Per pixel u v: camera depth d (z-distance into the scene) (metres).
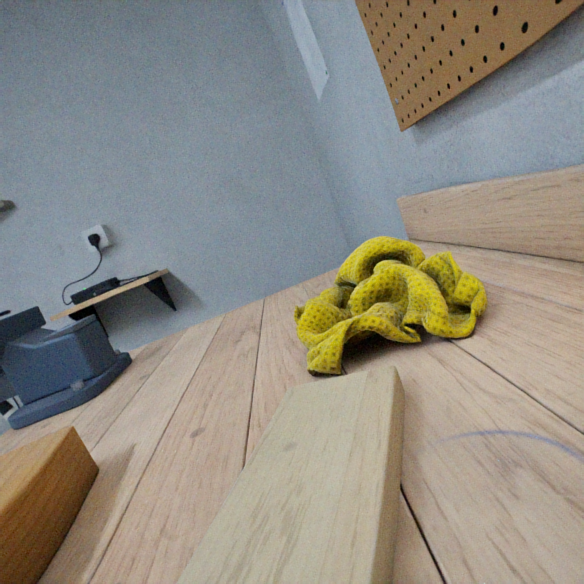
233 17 1.350
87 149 1.411
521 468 0.129
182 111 1.407
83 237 1.431
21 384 0.466
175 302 1.547
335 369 0.249
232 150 1.446
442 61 0.382
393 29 0.452
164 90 1.388
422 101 0.461
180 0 1.327
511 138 0.363
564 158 0.305
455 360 0.218
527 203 0.310
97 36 1.334
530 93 0.313
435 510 0.129
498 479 0.129
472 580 0.101
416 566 0.111
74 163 1.418
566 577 0.096
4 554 0.161
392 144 0.679
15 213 1.438
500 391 0.176
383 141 0.717
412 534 0.123
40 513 0.183
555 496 0.114
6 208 1.410
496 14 0.287
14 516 0.169
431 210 0.509
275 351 0.355
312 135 1.393
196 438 0.250
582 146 0.284
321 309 0.296
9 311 1.429
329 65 0.854
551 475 0.121
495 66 0.308
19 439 0.398
